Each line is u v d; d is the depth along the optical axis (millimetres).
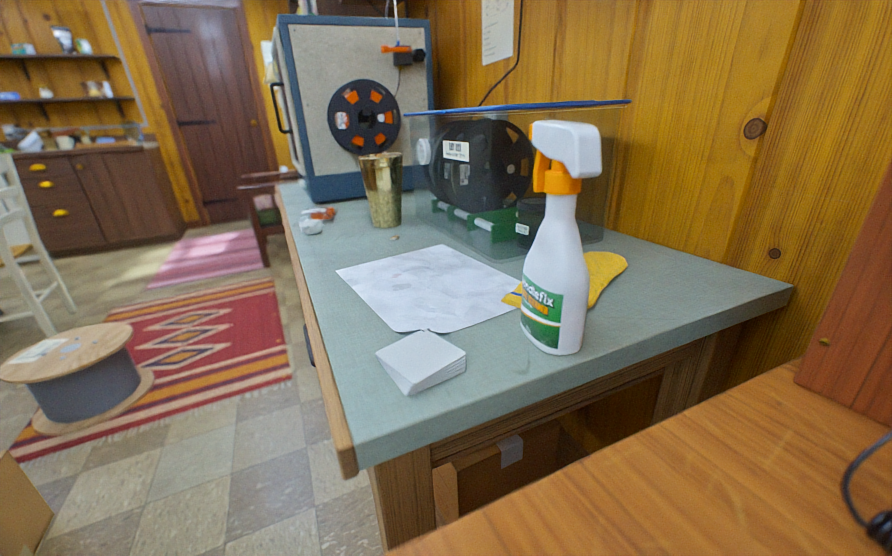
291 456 1206
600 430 923
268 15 3633
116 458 1241
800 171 472
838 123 432
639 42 629
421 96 1132
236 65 3679
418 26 1056
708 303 464
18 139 3011
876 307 285
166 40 3412
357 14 1515
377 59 1047
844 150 433
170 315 2160
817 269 477
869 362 295
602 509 246
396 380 354
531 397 361
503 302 493
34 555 970
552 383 366
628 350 398
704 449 284
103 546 982
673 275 544
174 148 3721
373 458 307
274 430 1312
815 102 446
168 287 2560
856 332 298
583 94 753
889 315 280
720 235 572
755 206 526
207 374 1623
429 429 321
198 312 2175
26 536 960
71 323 2151
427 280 572
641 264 587
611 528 235
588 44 717
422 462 377
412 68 1092
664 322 430
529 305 393
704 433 297
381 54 1046
